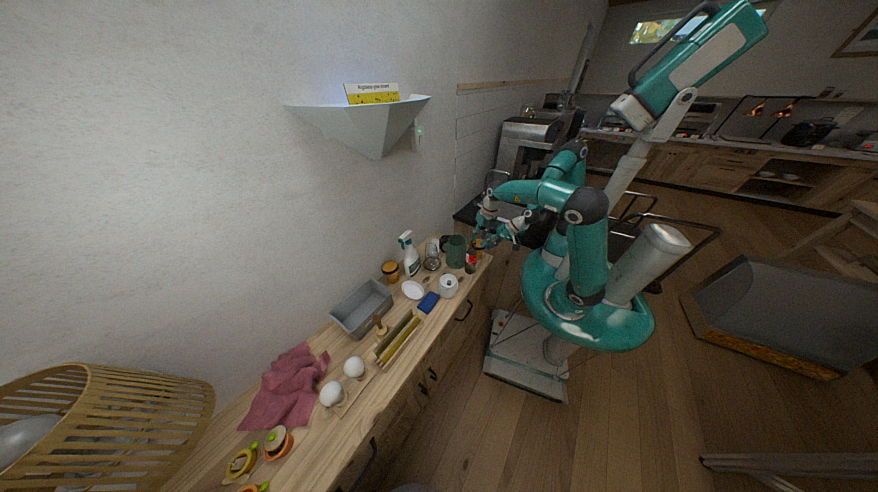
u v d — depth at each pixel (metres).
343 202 0.677
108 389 0.283
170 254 0.404
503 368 1.303
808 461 0.764
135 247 0.366
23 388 0.286
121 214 0.342
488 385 1.361
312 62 0.472
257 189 0.478
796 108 2.863
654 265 0.640
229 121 0.401
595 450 1.119
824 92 2.650
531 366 1.256
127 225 0.350
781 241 2.484
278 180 0.505
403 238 0.816
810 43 2.582
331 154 0.586
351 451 0.532
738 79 3.006
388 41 0.598
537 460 1.092
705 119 3.041
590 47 3.305
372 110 0.471
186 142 0.368
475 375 1.408
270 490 0.483
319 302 0.752
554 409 1.259
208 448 0.540
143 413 0.303
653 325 0.723
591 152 4.038
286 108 0.464
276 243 0.555
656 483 1.026
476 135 1.240
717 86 3.140
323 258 0.695
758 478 0.914
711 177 3.285
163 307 0.424
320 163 0.571
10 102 0.249
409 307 0.864
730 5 0.340
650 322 0.727
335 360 0.705
